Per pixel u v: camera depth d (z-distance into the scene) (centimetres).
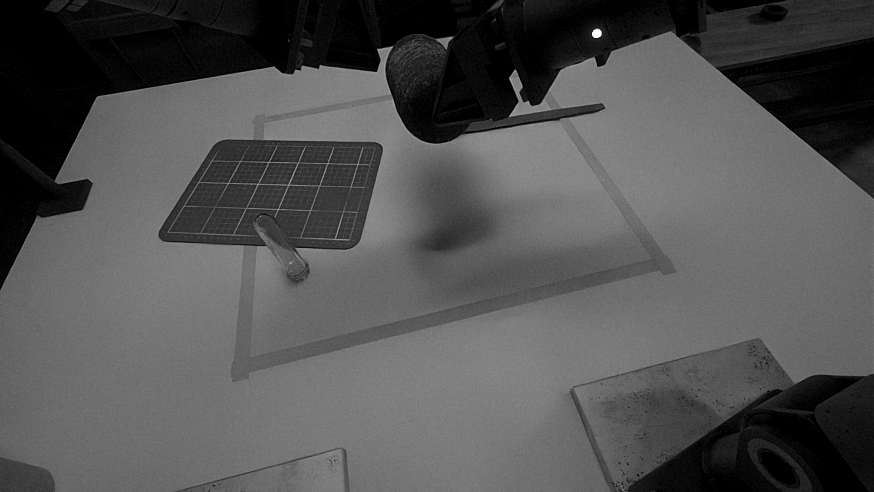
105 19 73.3
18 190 171.0
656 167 57.3
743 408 36.6
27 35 196.4
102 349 44.8
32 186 172.1
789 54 122.6
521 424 38.0
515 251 49.9
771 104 179.5
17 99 182.9
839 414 20.6
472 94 32.0
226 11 21.9
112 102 74.4
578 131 62.8
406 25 199.9
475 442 37.3
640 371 39.0
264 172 60.4
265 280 49.2
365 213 54.5
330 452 36.2
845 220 50.1
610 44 25.9
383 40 231.7
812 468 21.9
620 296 45.5
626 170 57.2
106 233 55.1
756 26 132.7
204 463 37.4
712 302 44.4
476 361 41.8
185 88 76.0
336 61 29.1
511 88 29.9
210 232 53.9
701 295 45.0
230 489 34.8
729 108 64.3
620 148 60.0
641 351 41.6
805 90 184.3
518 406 39.0
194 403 40.8
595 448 35.9
